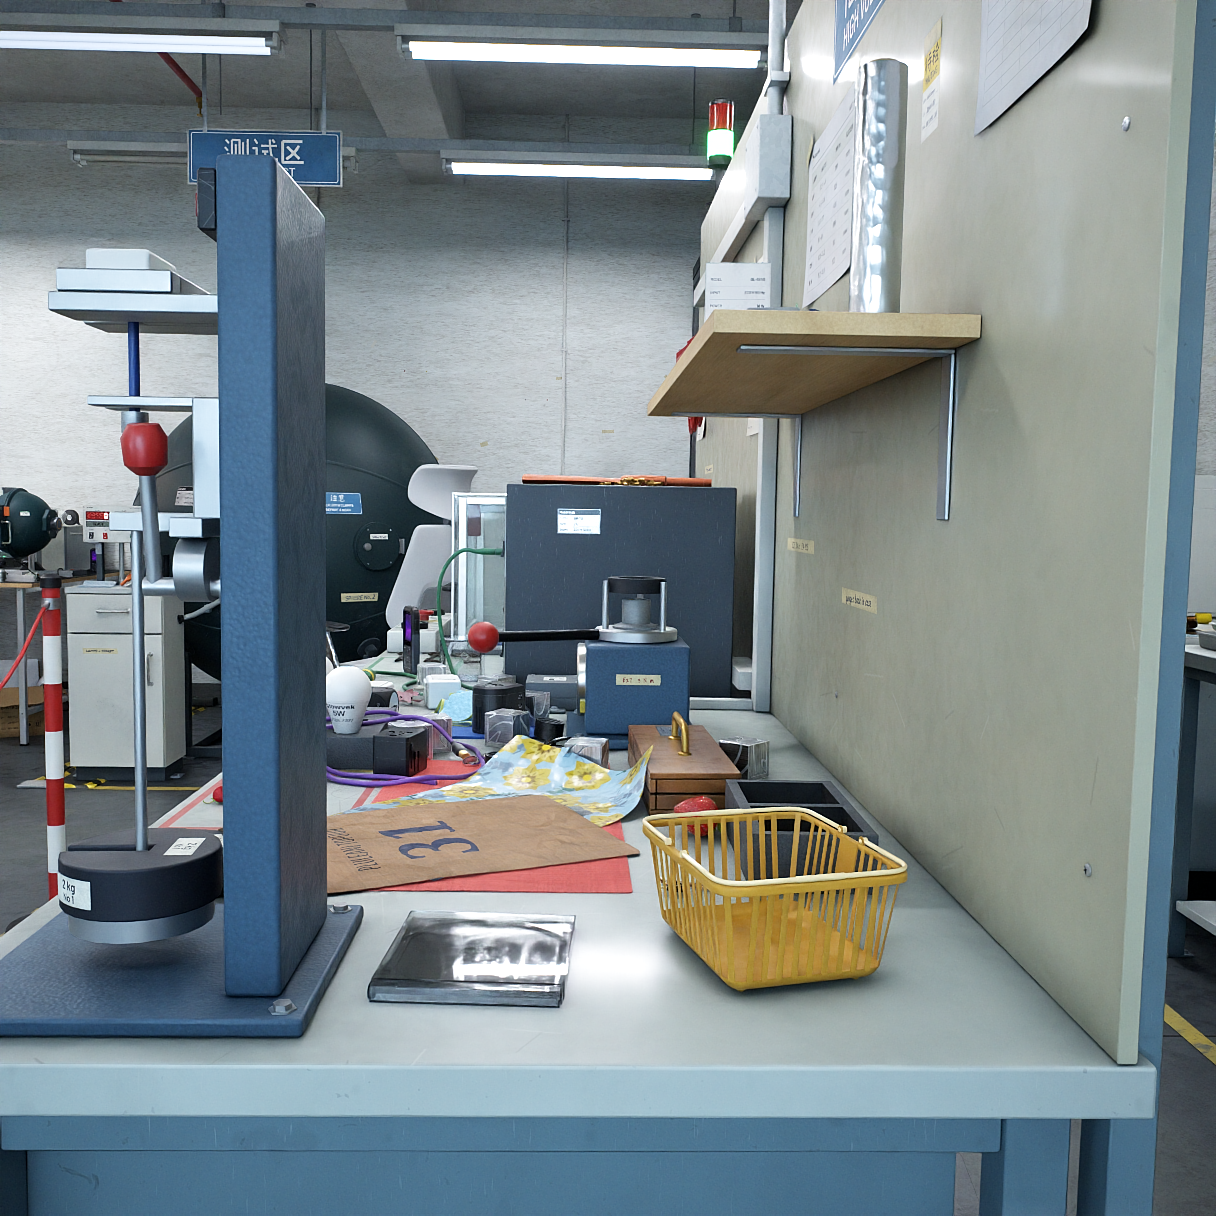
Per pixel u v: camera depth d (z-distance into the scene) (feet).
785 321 2.971
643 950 2.741
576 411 21.219
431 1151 2.414
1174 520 2.210
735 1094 2.179
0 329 20.843
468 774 4.440
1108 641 2.258
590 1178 2.428
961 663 3.105
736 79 18.924
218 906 2.879
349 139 16.459
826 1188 2.443
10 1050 2.190
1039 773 2.580
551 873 3.300
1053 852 2.500
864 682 4.126
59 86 19.747
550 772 4.370
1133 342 2.174
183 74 15.957
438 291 20.980
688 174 16.581
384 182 20.800
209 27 12.115
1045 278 2.586
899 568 3.705
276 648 2.289
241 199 2.214
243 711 2.294
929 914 3.022
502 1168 2.421
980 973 2.636
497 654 8.264
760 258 6.558
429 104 16.716
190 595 2.318
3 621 21.272
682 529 6.338
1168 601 2.223
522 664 6.377
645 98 19.861
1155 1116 2.308
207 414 2.397
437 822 3.787
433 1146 2.292
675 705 5.122
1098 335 2.320
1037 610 2.604
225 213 2.215
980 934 2.883
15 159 20.608
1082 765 2.365
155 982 2.415
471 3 16.245
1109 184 2.281
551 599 6.351
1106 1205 2.324
